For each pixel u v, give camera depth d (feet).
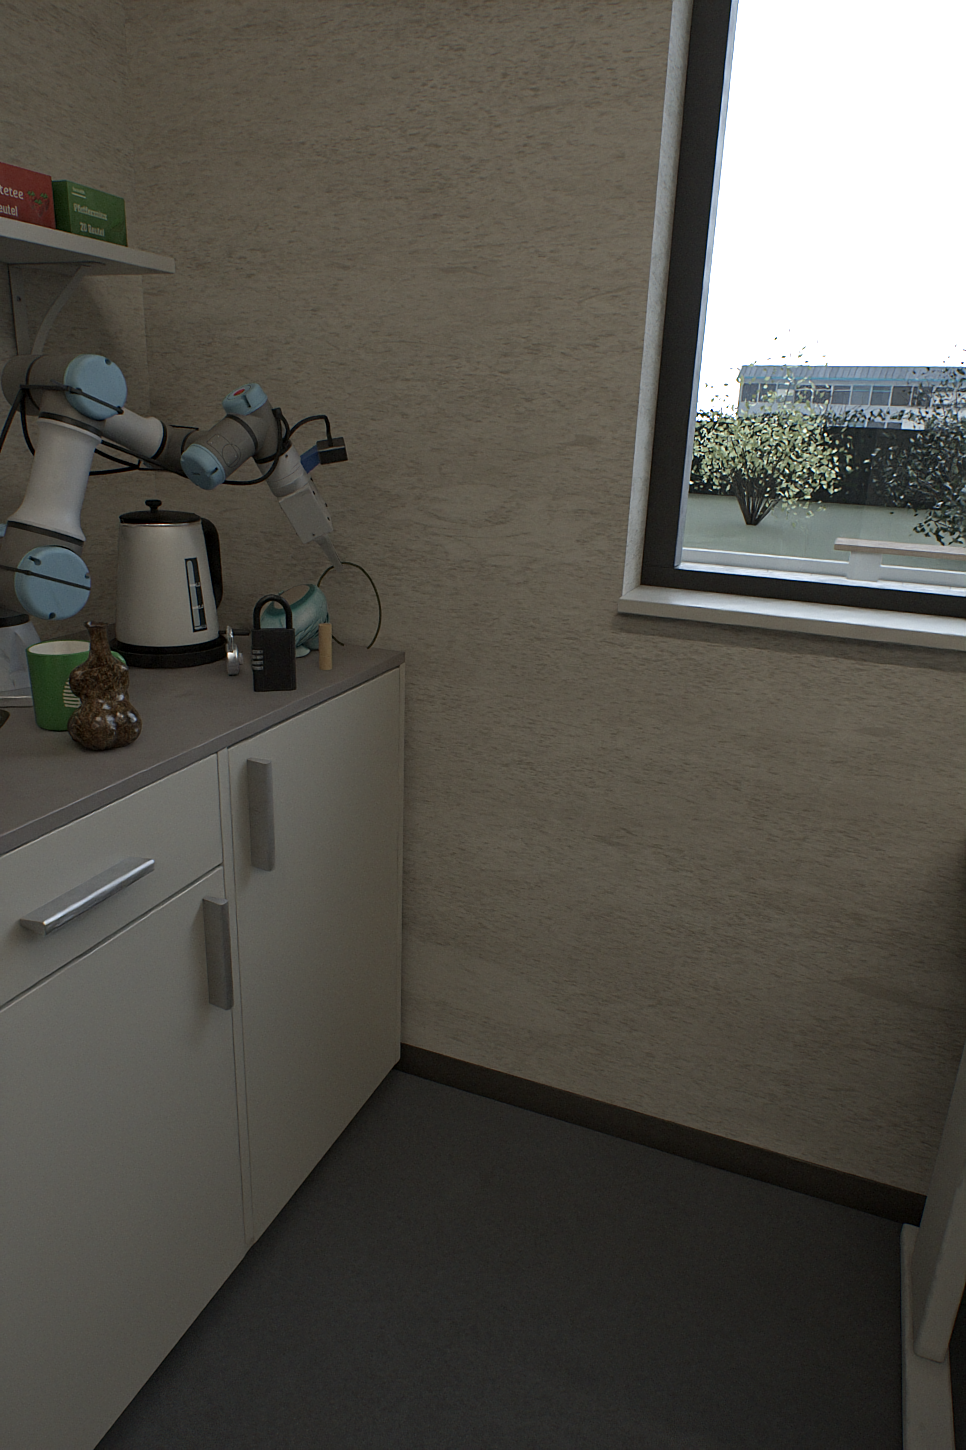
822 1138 5.362
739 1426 4.193
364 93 4.649
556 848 5.465
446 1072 6.237
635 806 5.205
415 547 5.251
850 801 4.759
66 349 4.997
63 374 3.687
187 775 3.628
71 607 3.831
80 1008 3.278
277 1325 4.573
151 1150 3.784
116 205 4.574
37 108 4.599
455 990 6.034
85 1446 3.678
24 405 3.892
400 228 4.775
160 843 3.542
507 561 5.074
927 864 4.706
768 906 5.083
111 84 4.988
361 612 5.498
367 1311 4.666
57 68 4.666
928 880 4.727
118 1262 3.696
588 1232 5.179
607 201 4.382
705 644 4.805
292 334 5.160
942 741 4.514
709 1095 5.558
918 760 4.580
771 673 4.724
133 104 5.119
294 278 5.062
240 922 4.129
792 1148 5.453
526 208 4.523
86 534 5.331
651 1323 4.665
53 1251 3.339
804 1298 4.832
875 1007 5.021
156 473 5.753
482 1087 6.160
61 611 3.800
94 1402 3.689
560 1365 4.437
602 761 5.202
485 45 4.382
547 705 5.228
